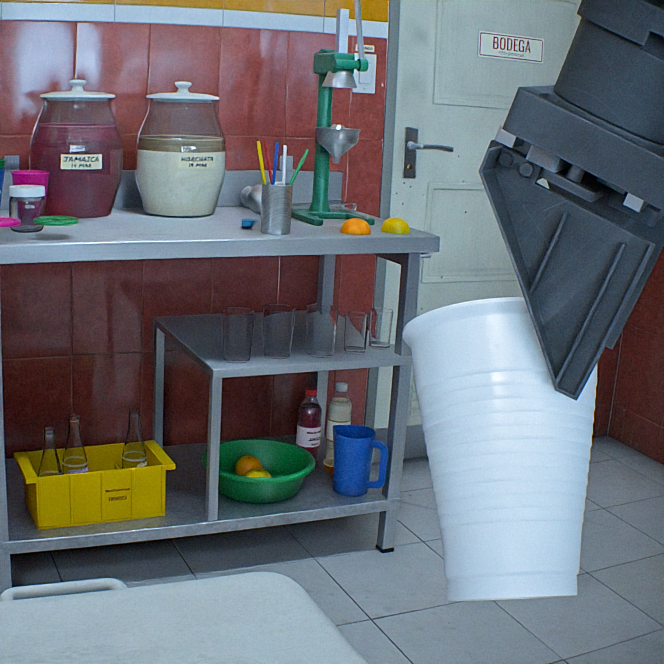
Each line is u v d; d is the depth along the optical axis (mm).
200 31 2613
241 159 2742
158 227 2281
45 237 2093
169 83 2621
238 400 2920
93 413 2779
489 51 2916
